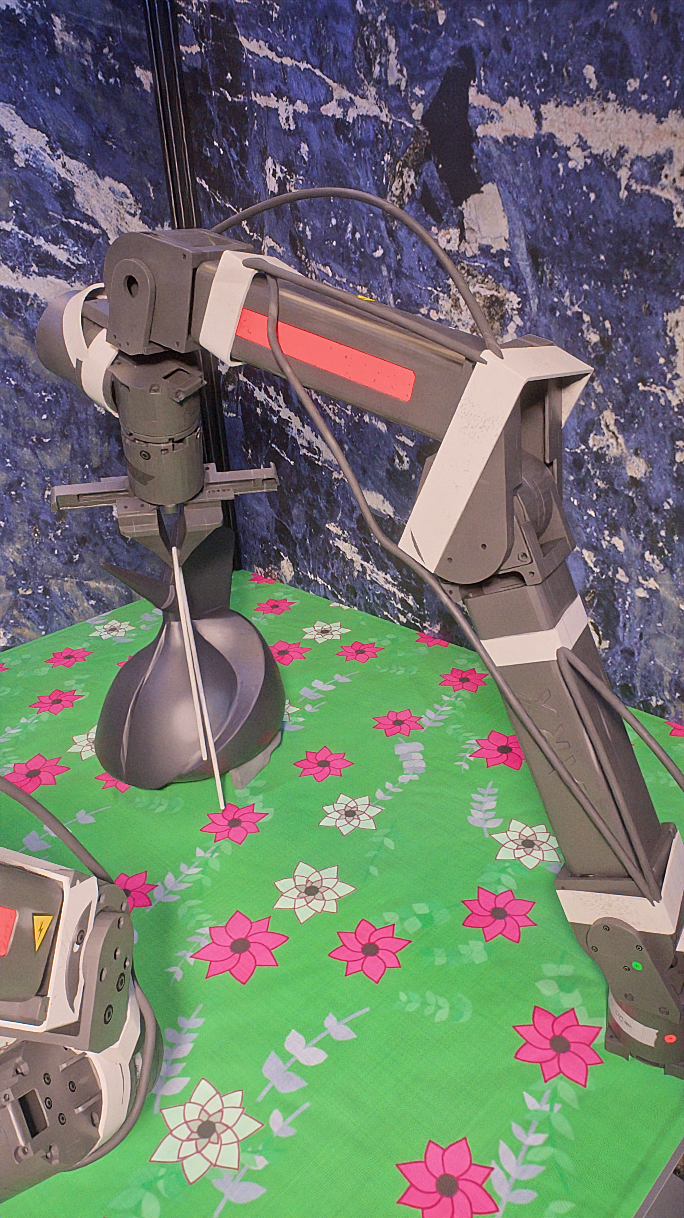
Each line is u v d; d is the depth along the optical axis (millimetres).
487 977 609
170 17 1066
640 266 762
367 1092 534
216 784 843
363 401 465
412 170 899
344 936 653
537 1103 521
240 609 1233
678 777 429
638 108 719
